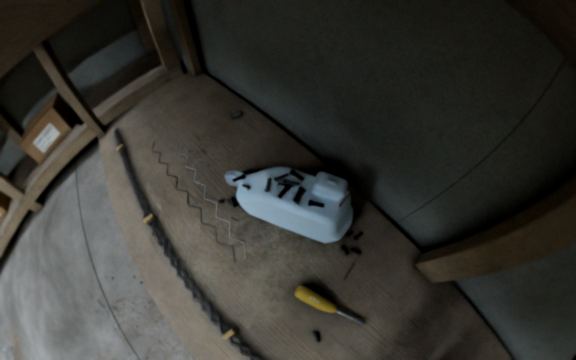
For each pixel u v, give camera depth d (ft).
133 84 2.733
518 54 0.243
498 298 0.736
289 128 2.064
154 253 1.367
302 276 1.308
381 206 1.623
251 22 1.361
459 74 0.554
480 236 0.710
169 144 1.944
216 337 1.063
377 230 1.463
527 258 0.367
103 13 2.022
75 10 0.535
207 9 1.626
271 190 1.117
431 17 0.484
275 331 1.102
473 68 0.476
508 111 0.420
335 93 1.280
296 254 1.392
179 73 3.030
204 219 1.531
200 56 2.609
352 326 1.092
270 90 1.870
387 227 1.470
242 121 2.079
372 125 1.202
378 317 1.107
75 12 0.606
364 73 0.993
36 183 1.770
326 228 1.095
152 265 1.314
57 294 1.357
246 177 1.341
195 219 1.529
